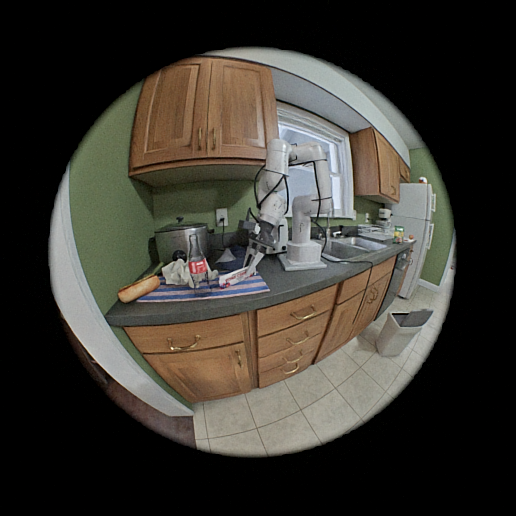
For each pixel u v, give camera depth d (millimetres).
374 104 655
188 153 445
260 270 538
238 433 374
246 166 580
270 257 685
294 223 541
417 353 497
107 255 296
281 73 417
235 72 349
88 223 212
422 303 997
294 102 698
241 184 860
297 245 541
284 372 560
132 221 471
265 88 424
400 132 867
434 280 1105
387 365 571
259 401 589
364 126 767
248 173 702
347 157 1057
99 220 259
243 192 879
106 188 276
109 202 302
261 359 492
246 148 511
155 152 396
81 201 177
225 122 449
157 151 397
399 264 849
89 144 149
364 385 515
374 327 1001
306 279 443
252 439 338
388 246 774
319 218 1134
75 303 164
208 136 446
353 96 568
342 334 717
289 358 565
